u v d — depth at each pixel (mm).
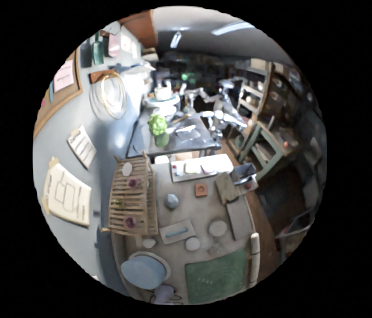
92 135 270
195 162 559
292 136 744
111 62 258
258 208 995
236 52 1228
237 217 333
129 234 204
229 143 1811
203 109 3102
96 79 200
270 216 825
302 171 904
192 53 2390
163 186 482
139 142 646
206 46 1420
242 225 300
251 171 336
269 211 890
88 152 242
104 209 269
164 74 2512
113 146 444
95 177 270
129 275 82
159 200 433
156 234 294
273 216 801
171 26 401
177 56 2230
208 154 1042
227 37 537
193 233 319
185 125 756
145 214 257
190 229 332
